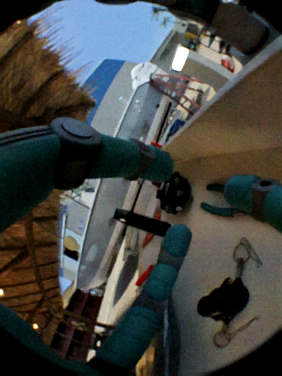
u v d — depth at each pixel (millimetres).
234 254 107
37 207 1629
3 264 859
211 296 66
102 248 3486
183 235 89
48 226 1908
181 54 707
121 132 3110
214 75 773
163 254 82
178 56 738
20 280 1159
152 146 77
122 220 297
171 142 296
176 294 170
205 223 208
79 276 3645
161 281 64
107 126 16000
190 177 362
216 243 154
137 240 4386
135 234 3812
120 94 15486
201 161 317
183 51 700
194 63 743
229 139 145
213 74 767
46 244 1818
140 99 3022
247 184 53
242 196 55
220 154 221
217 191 206
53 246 2065
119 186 3285
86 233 3371
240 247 105
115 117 15877
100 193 3266
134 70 2977
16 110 753
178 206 294
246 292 54
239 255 100
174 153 404
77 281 3725
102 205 3311
